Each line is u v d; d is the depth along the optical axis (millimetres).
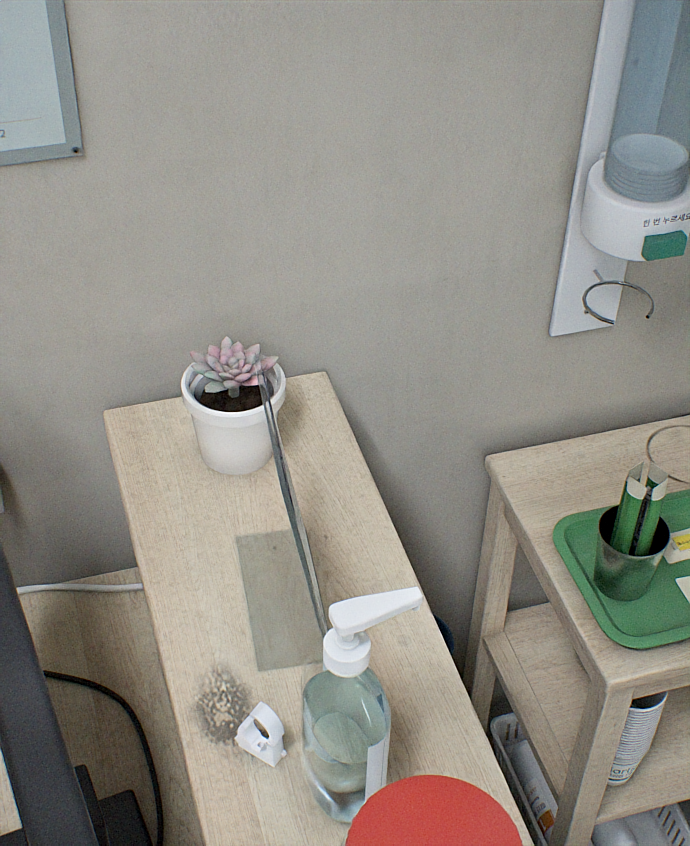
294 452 1218
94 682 1302
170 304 1258
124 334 1266
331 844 923
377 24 1120
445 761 975
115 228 1181
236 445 1161
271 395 1185
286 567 1113
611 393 1538
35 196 1135
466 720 1002
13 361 1249
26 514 1391
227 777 961
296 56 1118
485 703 1803
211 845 920
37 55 1043
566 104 1236
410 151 1219
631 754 1464
